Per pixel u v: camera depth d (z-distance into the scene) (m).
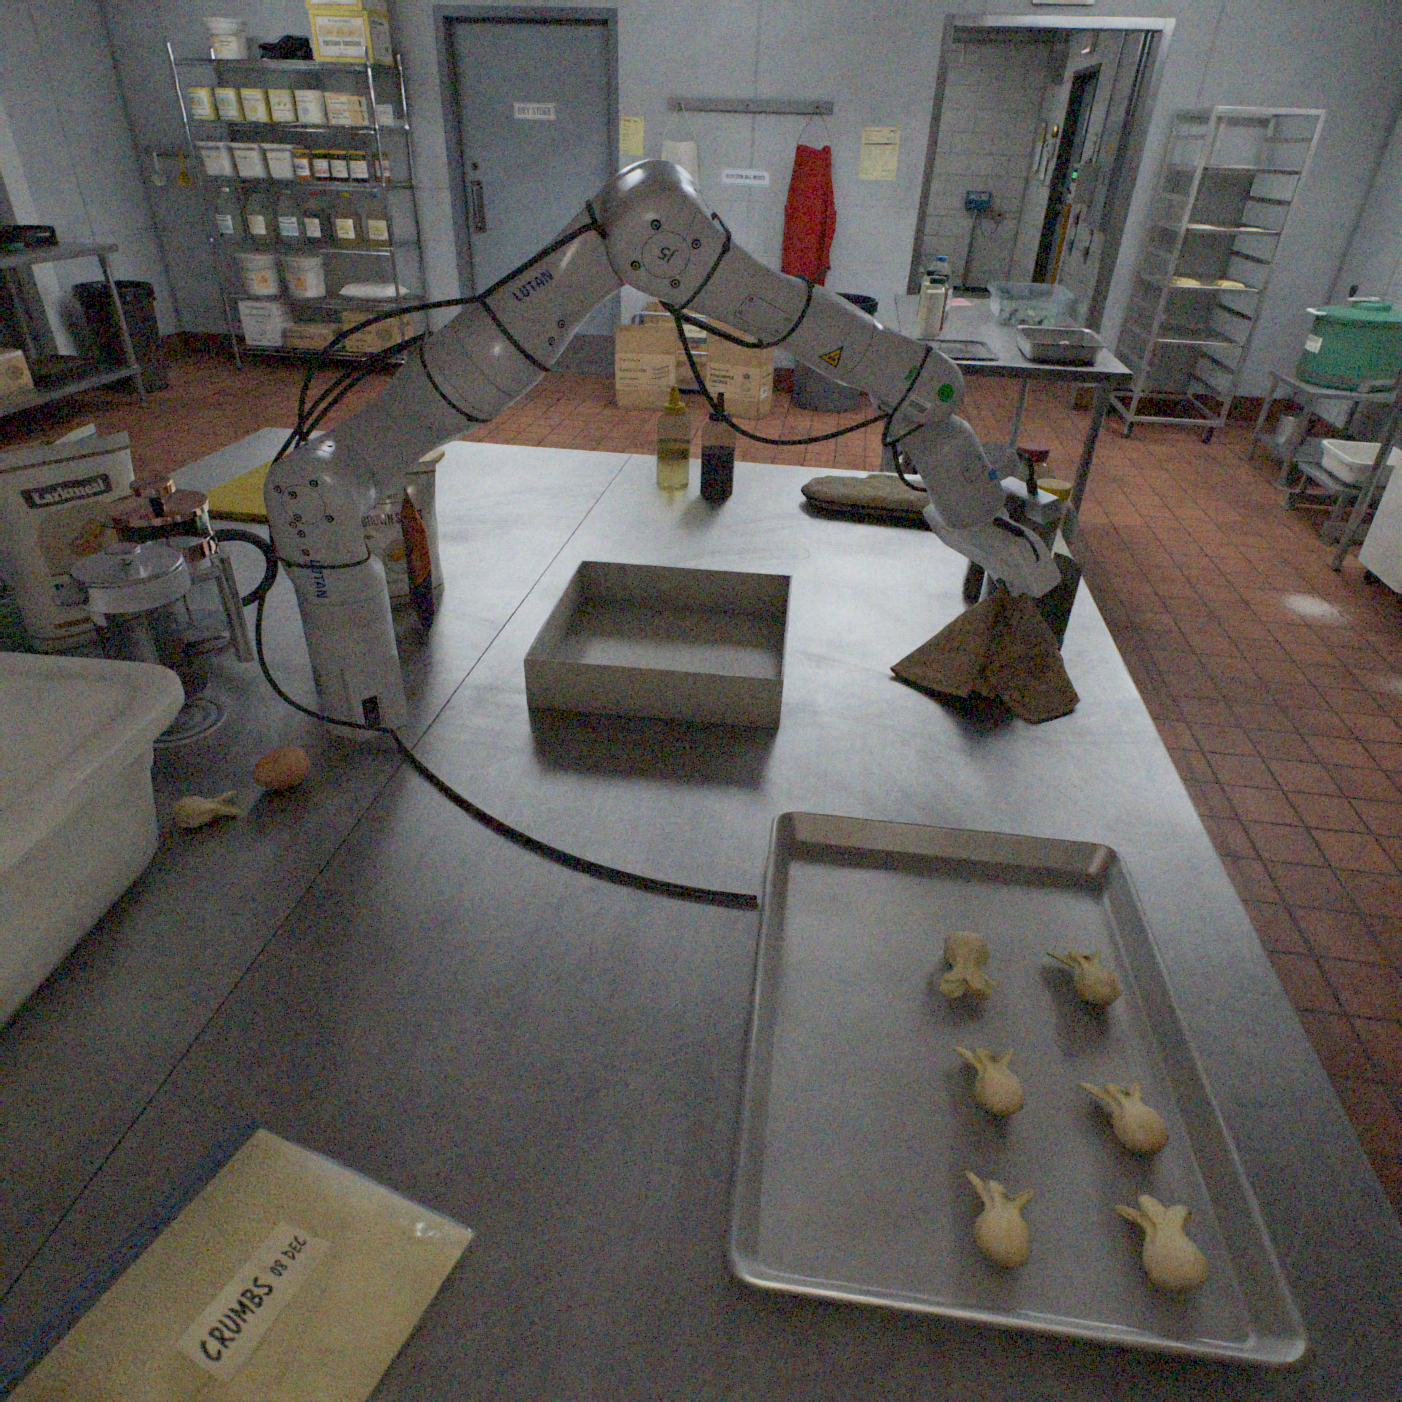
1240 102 5.168
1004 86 9.477
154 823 0.846
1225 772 2.597
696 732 1.087
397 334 6.180
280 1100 0.664
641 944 0.801
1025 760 1.057
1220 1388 0.526
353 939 0.797
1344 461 4.086
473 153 5.983
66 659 0.837
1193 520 4.357
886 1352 0.537
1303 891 2.187
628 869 0.882
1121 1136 0.640
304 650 1.229
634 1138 0.647
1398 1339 0.550
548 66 5.671
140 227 6.286
